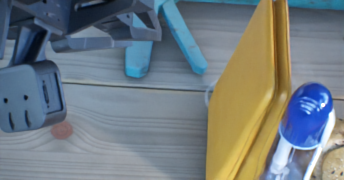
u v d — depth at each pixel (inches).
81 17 23.56
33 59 22.50
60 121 22.74
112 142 34.23
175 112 35.65
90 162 33.45
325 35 39.80
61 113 22.57
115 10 22.85
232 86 31.67
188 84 36.79
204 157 34.23
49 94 22.38
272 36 29.26
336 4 39.80
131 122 35.03
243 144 29.63
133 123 35.01
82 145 33.97
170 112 35.62
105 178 33.02
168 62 37.54
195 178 33.48
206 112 35.83
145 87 36.50
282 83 27.84
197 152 34.36
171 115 35.52
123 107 35.53
